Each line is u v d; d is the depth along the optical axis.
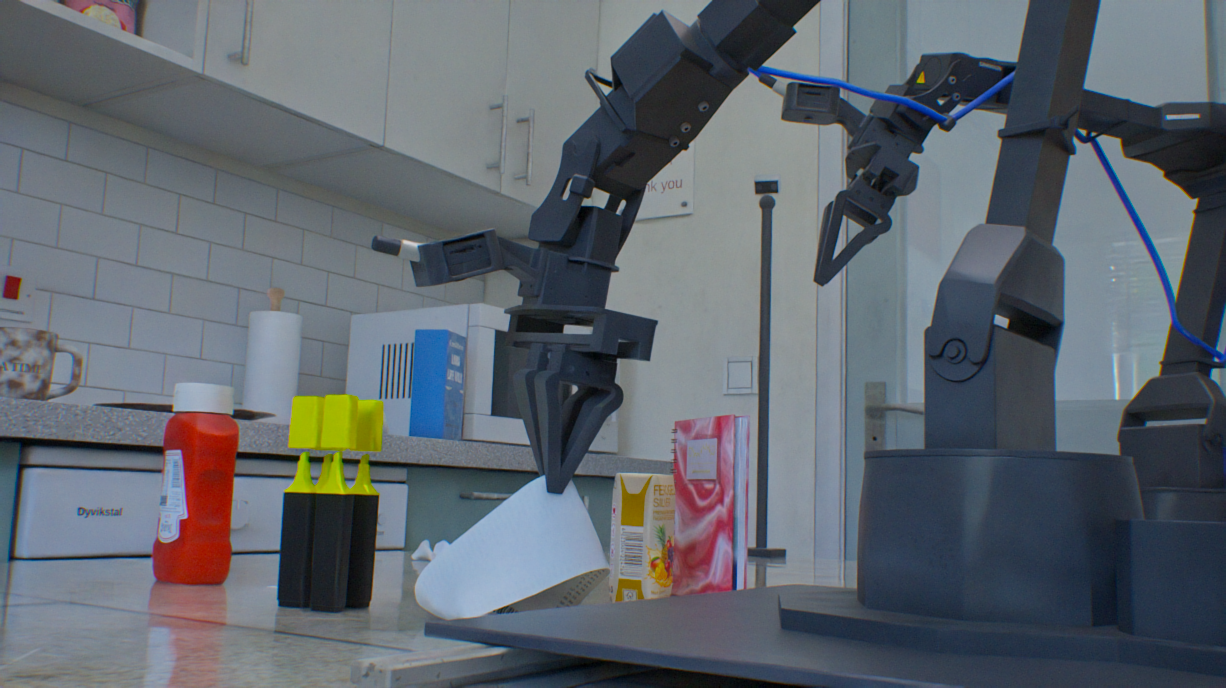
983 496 0.480
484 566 0.684
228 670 0.496
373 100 2.055
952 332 0.509
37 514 1.212
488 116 2.342
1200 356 1.050
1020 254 0.512
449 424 1.917
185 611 0.719
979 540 0.476
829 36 2.404
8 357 1.357
